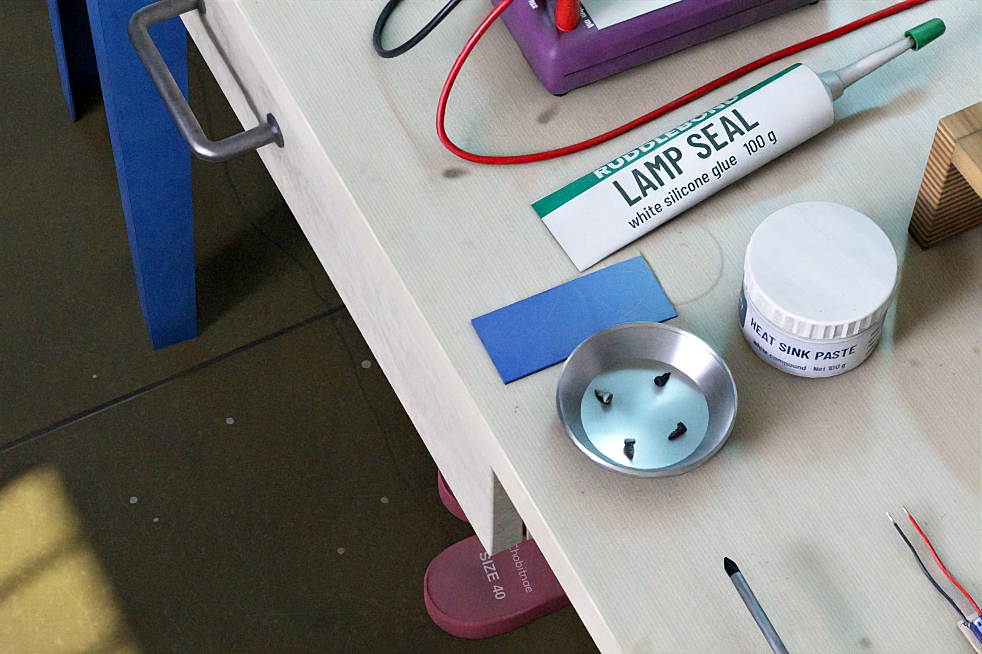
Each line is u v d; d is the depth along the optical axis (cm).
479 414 81.2
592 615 77.3
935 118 89.2
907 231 85.9
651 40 88.6
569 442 80.5
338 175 87.4
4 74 189.0
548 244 85.5
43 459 167.3
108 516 164.6
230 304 175.5
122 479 166.4
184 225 162.3
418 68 90.6
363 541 163.5
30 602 160.5
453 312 83.7
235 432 168.8
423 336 84.5
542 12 87.8
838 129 88.8
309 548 163.1
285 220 180.2
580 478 79.6
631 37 87.9
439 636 159.1
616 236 85.1
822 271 79.9
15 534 163.7
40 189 181.9
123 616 159.9
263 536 163.7
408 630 159.3
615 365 81.9
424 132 88.7
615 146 88.3
